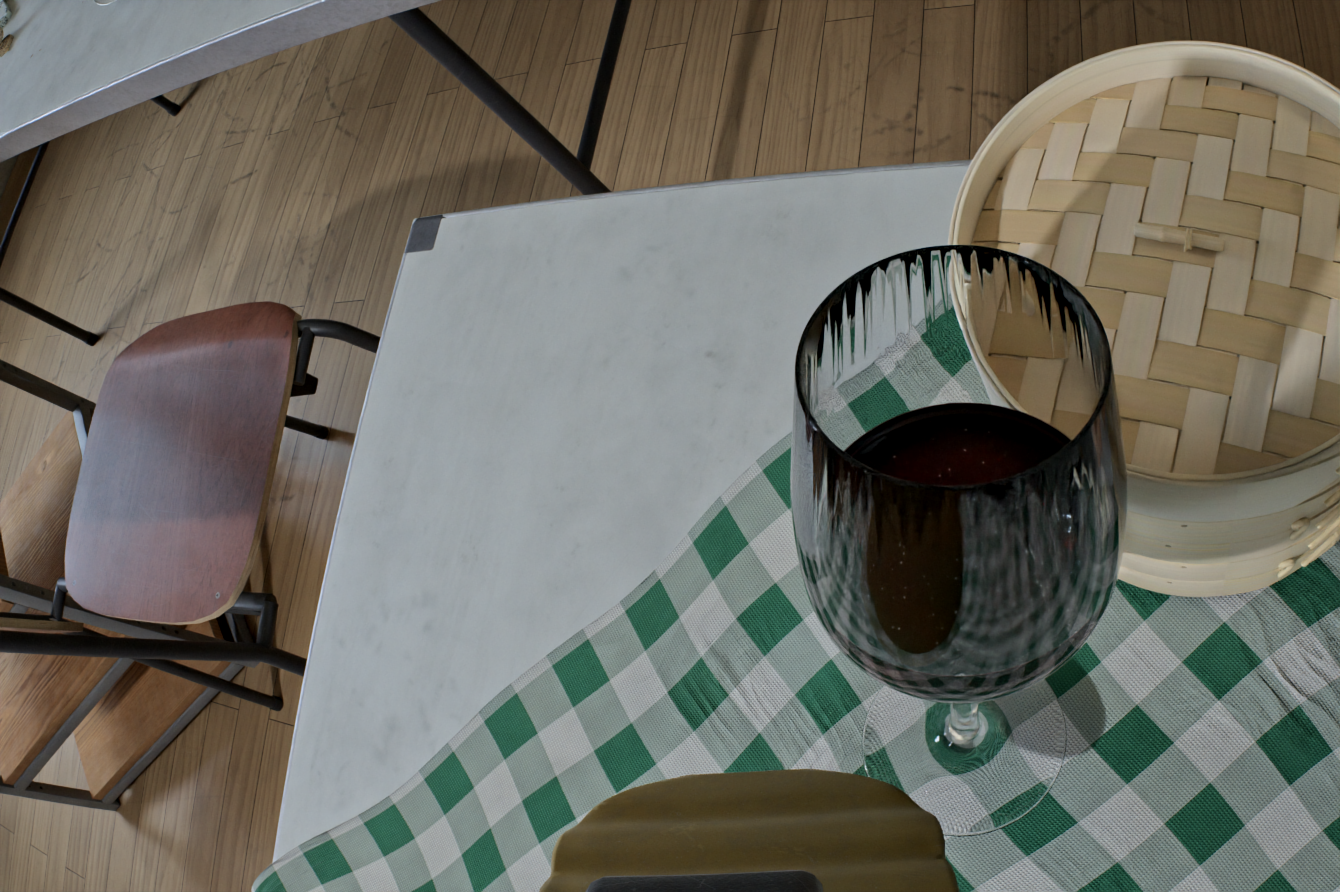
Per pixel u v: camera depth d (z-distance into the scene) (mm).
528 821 479
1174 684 376
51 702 1449
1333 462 260
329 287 1812
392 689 539
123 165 2371
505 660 513
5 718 1503
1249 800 348
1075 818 376
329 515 1637
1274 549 321
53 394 1602
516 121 1089
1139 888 356
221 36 859
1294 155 295
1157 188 309
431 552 555
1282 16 1191
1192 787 360
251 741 1570
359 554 577
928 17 1436
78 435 1617
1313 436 269
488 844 484
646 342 536
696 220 547
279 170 2011
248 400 1121
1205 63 317
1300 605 362
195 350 1202
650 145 1582
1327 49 1150
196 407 1166
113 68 958
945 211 485
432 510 563
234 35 852
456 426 574
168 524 1126
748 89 1535
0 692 1530
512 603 522
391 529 572
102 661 1412
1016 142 340
